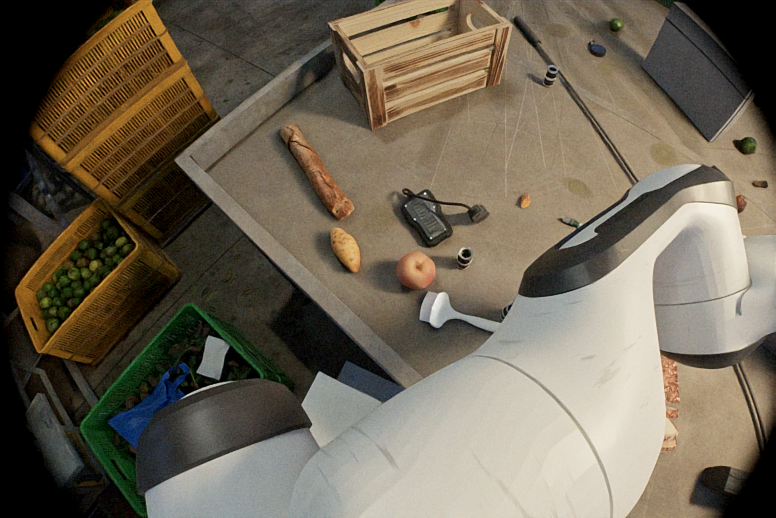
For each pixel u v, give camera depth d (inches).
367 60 37.48
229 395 7.00
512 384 5.57
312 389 33.13
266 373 44.01
